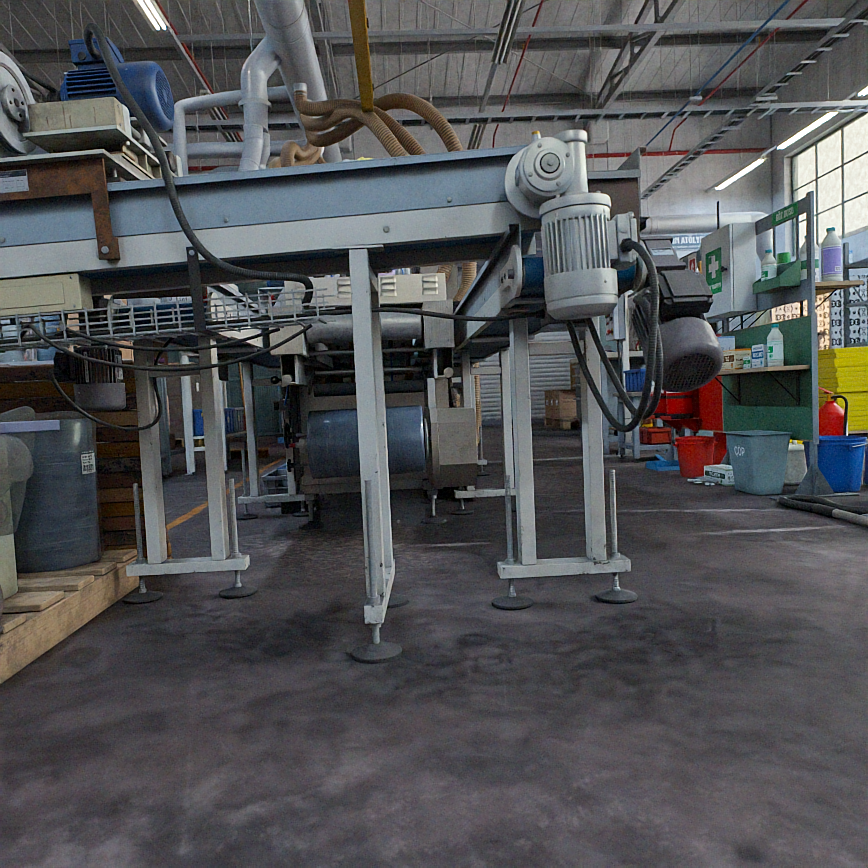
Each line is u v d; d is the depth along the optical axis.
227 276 1.833
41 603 1.682
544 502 3.597
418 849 0.880
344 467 2.625
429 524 3.123
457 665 1.473
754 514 3.008
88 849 0.913
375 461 1.574
